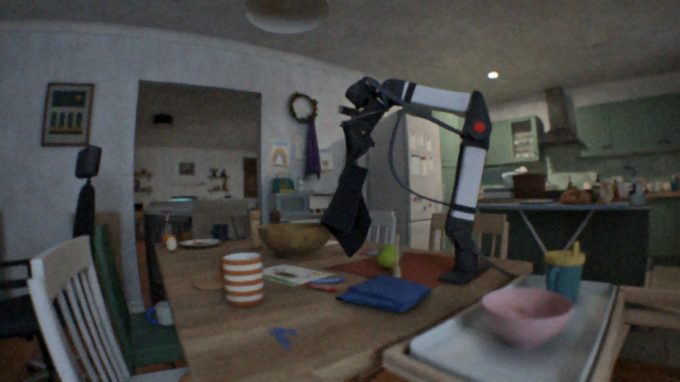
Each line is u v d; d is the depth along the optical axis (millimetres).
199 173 8305
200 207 1996
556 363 269
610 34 2034
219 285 670
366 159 3664
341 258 1018
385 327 447
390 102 798
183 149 8013
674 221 2213
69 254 493
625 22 1774
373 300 528
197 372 307
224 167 8755
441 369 295
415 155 3181
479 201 2434
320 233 991
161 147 7609
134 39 2131
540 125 4085
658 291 347
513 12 2071
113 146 2083
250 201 9234
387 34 2655
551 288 430
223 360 342
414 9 2209
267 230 976
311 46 2887
